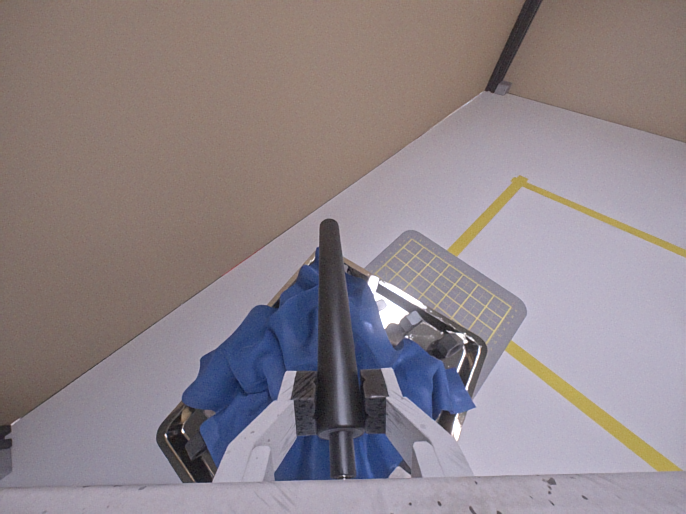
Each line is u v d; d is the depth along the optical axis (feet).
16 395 0.887
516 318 1.044
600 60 1.715
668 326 0.994
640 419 0.830
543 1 1.745
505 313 1.059
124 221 0.780
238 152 0.910
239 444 0.221
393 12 1.010
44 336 0.827
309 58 0.878
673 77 1.540
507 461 0.792
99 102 0.578
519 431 0.833
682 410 0.837
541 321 1.039
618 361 0.934
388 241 1.339
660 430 0.810
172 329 1.128
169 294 1.105
